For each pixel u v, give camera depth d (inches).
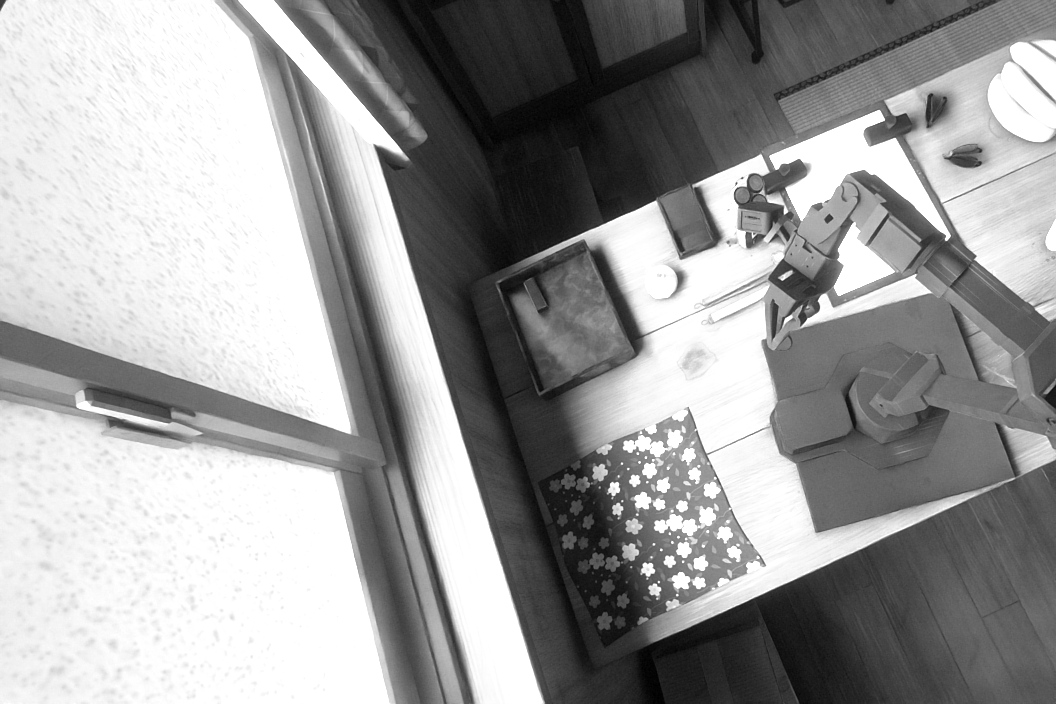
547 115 79.06
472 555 29.16
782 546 36.83
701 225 41.93
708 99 78.55
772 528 37.14
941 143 42.30
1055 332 21.03
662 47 75.98
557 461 39.36
